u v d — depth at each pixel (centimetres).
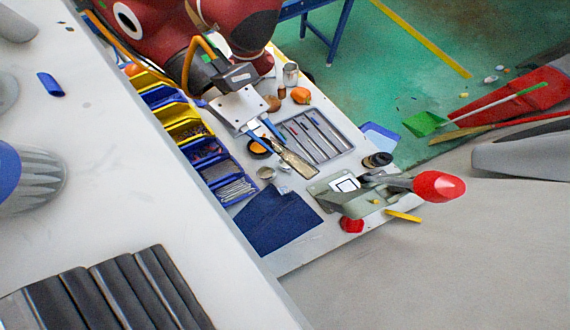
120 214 14.7
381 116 160.8
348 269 54.9
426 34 178.0
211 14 45.9
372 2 187.6
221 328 12.9
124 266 10.8
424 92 164.9
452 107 161.2
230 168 72.2
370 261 53.7
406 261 46.6
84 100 17.0
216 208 15.2
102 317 8.4
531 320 24.4
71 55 18.1
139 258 11.8
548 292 26.5
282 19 103.2
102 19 20.1
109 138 16.1
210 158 69.1
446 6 184.7
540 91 107.6
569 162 49.2
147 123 16.4
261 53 73.7
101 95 17.1
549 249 32.5
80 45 18.3
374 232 70.6
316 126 75.2
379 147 108.3
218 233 14.2
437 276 37.9
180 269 13.7
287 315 13.0
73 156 15.8
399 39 177.4
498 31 177.1
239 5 40.8
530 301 26.4
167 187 15.1
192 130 76.6
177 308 11.5
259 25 43.8
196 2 46.1
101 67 17.7
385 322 33.5
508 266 33.0
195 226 14.4
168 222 14.5
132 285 10.4
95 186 15.2
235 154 75.5
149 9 18.4
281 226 68.7
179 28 21.3
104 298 9.2
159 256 13.1
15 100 17.1
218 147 74.7
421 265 42.9
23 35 18.0
